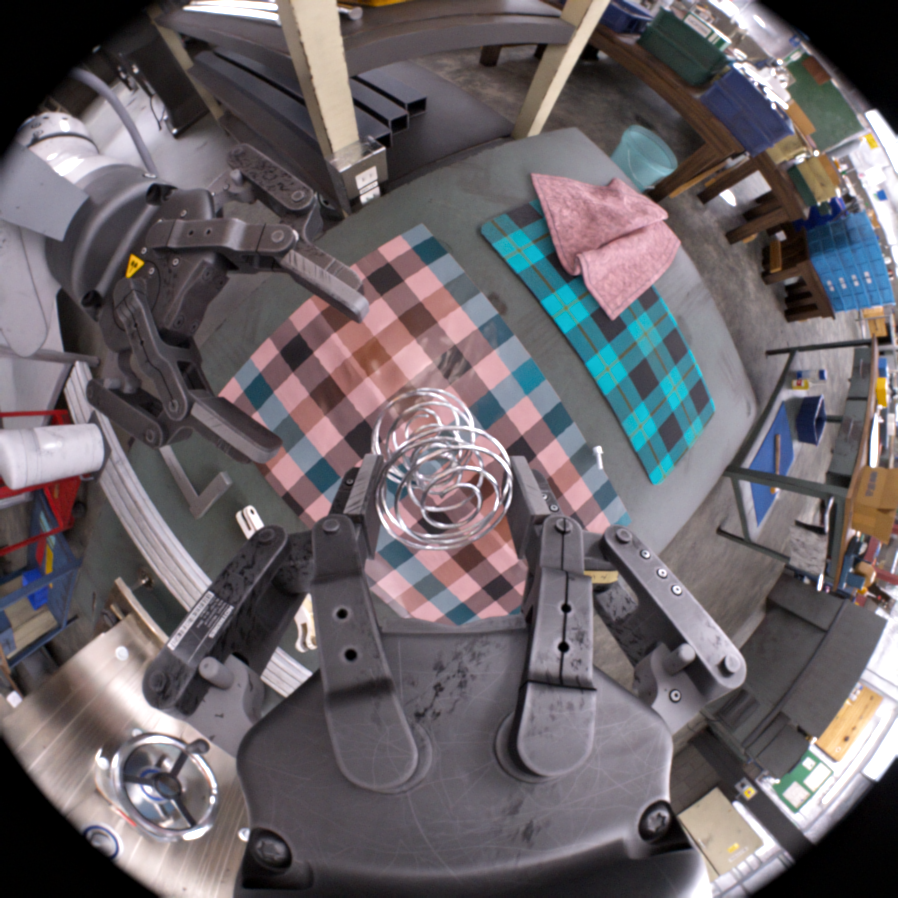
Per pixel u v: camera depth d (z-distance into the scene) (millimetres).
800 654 900
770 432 968
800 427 987
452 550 423
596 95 915
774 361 1259
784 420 988
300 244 86
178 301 74
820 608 976
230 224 69
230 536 379
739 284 1159
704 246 1101
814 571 548
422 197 362
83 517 806
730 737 930
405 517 408
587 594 55
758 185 1148
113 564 340
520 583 443
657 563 66
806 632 976
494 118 442
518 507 99
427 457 86
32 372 469
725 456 486
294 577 71
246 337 354
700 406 457
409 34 118
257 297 349
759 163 545
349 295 92
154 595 362
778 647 1122
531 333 406
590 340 415
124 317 61
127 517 317
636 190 401
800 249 801
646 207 390
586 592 55
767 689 942
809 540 555
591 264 375
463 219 375
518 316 401
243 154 64
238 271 96
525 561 439
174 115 485
